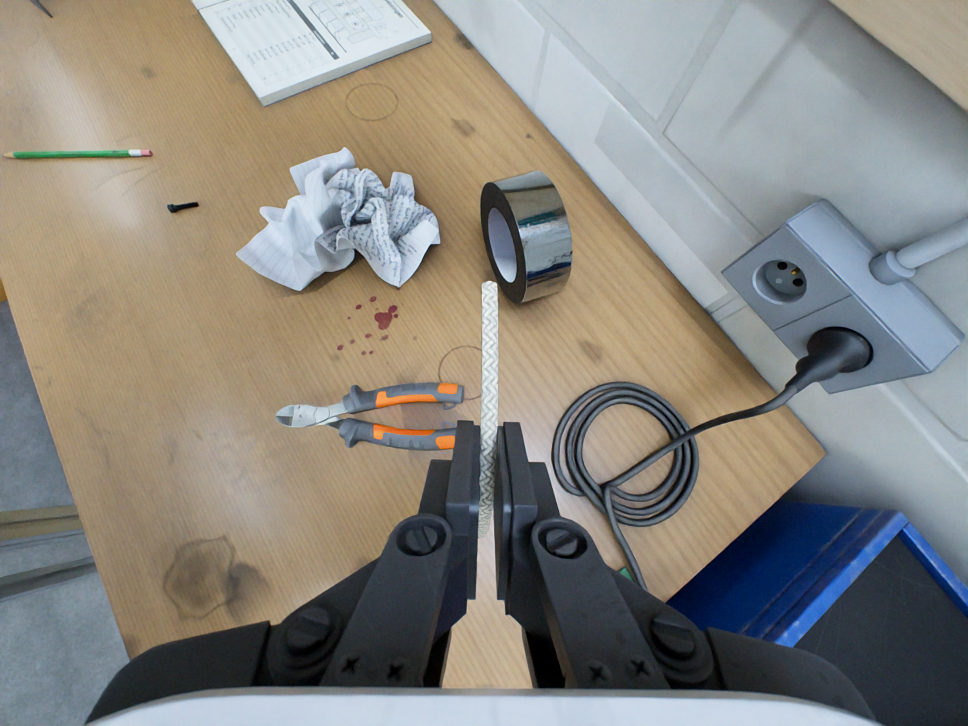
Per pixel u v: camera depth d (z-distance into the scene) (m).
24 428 1.156
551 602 0.055
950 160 0.220
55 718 0.948
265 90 0.473
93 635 1.009
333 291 0.407
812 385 0.374
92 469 0.335
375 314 0.402
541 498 0.087
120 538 0.320
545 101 0.489
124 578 0.312
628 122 0.398
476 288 0.422
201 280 0.400
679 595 0.400
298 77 0.484
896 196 0.249
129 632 0.300
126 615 0.304
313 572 0.324
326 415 0.354
